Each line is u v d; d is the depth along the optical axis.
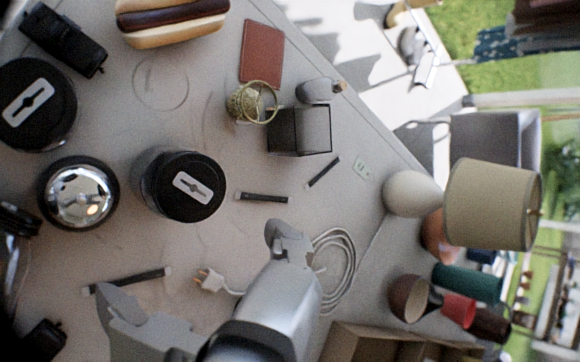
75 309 0.323
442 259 0.860
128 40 0.315
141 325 0.137
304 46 0.533
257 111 0.396
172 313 0.405
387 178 0.722
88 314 0.333
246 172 0.472
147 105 0.369
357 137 0.648
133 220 0.367
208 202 0.314
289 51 0.512
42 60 0.209
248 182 0.475
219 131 0.437
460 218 0.538
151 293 0.385
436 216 0.813
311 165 0.563
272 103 0.496
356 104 0.638
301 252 0.195
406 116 2.137
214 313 0.449
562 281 3.758
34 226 0.253
